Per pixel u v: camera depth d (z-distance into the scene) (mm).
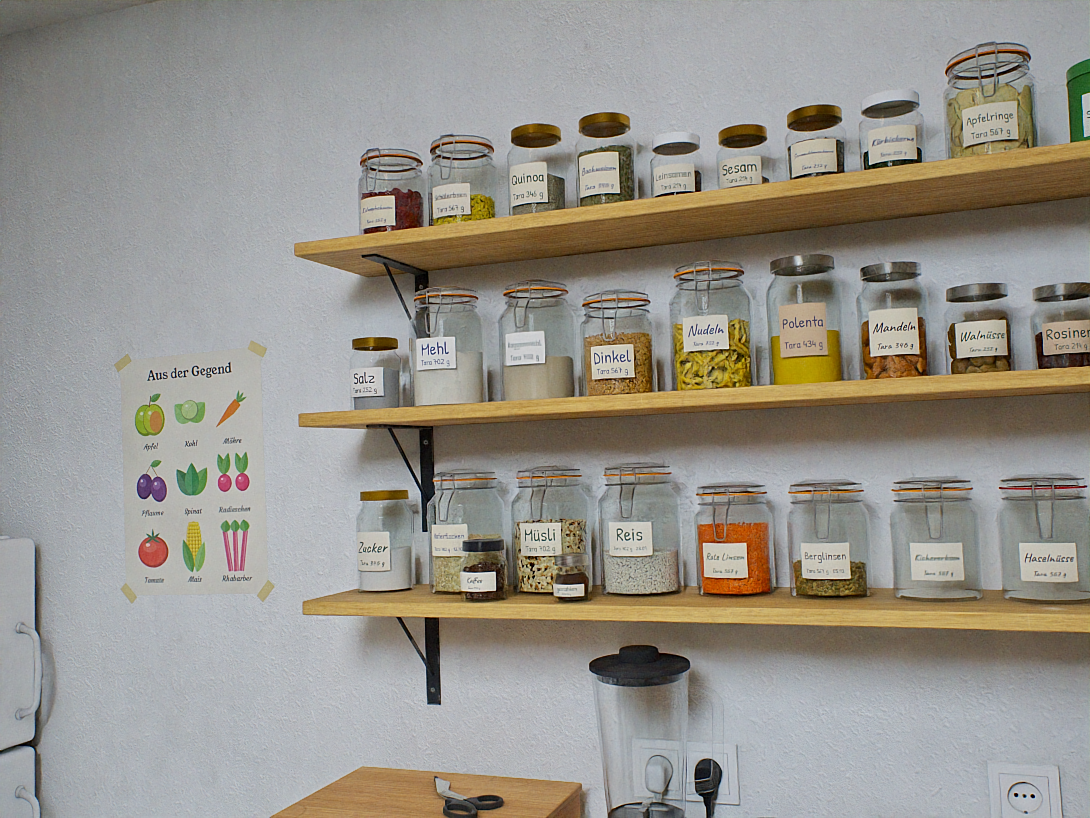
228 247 1845
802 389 1280
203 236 1865
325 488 1757
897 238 1449
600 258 1600
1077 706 1351
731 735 1503
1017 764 1364
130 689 1883
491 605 1415
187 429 1861
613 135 1542
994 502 1393
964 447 1408
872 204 1357
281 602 1779
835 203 1344
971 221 1416
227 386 1835
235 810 1794
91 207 1957
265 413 1805
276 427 1796
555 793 1497
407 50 1733
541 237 1478
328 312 1768
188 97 1888
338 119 1776
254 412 1813
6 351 2017
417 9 1730
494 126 1672
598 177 1464
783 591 1434
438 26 1715
